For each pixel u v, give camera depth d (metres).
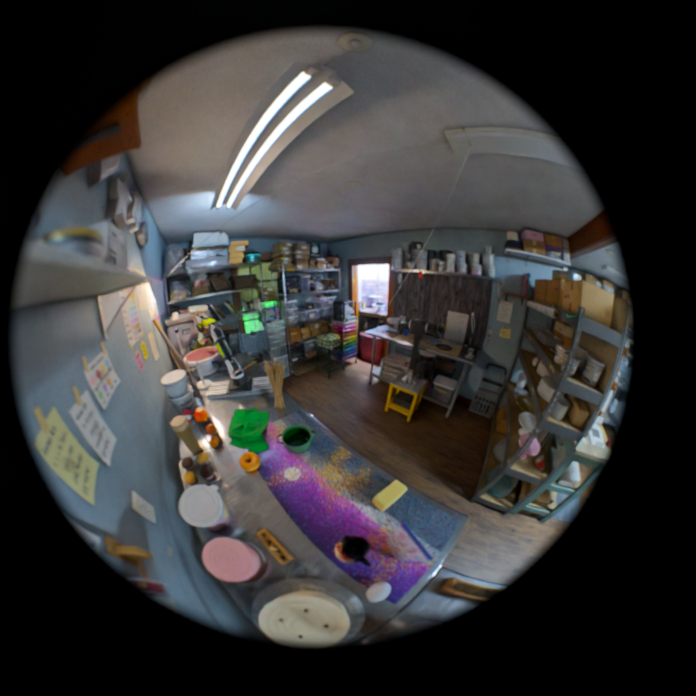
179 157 0.385
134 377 0.522
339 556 0.222
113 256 0.215
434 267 1.760
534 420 0.609
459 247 1.631
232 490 0.464
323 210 1.623
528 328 1.116
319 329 3.255
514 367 1.321
